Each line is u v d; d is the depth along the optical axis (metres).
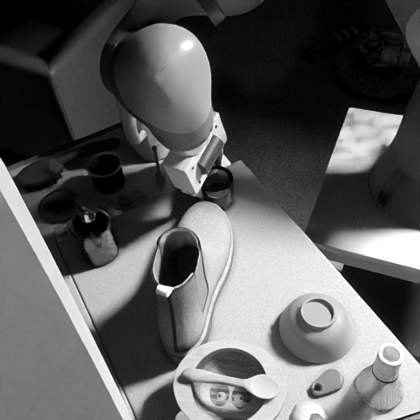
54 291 0.172
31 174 1.258
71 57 1.773
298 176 2.349
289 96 2.676
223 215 0.998
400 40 2.549
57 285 0.204
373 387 0.790
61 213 1.217
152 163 1.300
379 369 0.760
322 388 0.824
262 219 1.042
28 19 2.370
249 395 0.817
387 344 0.753
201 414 0.769
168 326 0.810
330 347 0.843
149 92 0.734
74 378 0.211
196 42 0.741
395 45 2.594
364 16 3.023
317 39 2.937
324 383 0.828
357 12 3.051
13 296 0.165
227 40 3.000
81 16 2.211
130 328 0.920
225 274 0.949
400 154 1.113
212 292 0.900
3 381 0.191
